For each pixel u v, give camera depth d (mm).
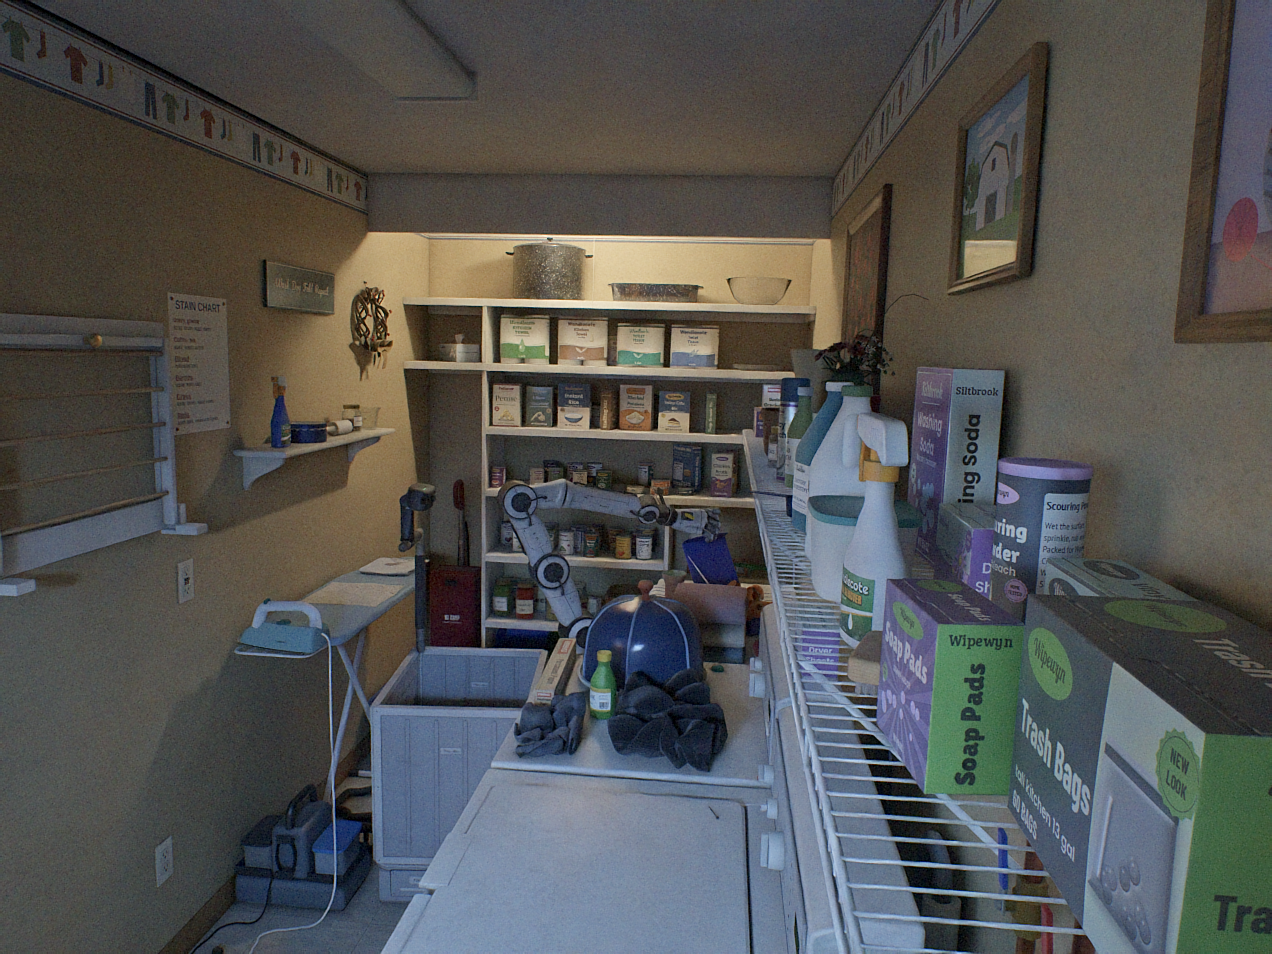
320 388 3266
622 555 4146
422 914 1298
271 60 2200
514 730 1860
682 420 4056
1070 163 1008
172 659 2436
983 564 969
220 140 2557
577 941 1240
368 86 2402
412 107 2602
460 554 4499
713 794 1694
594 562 4132
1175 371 753
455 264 4371
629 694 1924
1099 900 418
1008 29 1260
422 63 1982
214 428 2591
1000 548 806
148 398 2288
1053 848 478
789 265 4211
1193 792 343
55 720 2005
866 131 2600
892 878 1112
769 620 2250
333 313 3306
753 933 1287
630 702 1911
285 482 3033
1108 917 408
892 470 839
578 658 2429
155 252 2290
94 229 2064
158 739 2387
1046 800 489
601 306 3965
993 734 567
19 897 1916
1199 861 344
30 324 1862
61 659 2017
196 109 2435
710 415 4024
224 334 2622
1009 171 1194
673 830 1539
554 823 1551
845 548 1003
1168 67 784
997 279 1195
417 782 2673
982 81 1385
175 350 2390
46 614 1966
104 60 2069
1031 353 1114
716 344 4042
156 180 2280
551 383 4405
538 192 3542
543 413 4159
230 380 2667
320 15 1707
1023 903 899
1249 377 645
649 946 1233
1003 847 514
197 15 1905
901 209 2014
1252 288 626
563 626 2872
